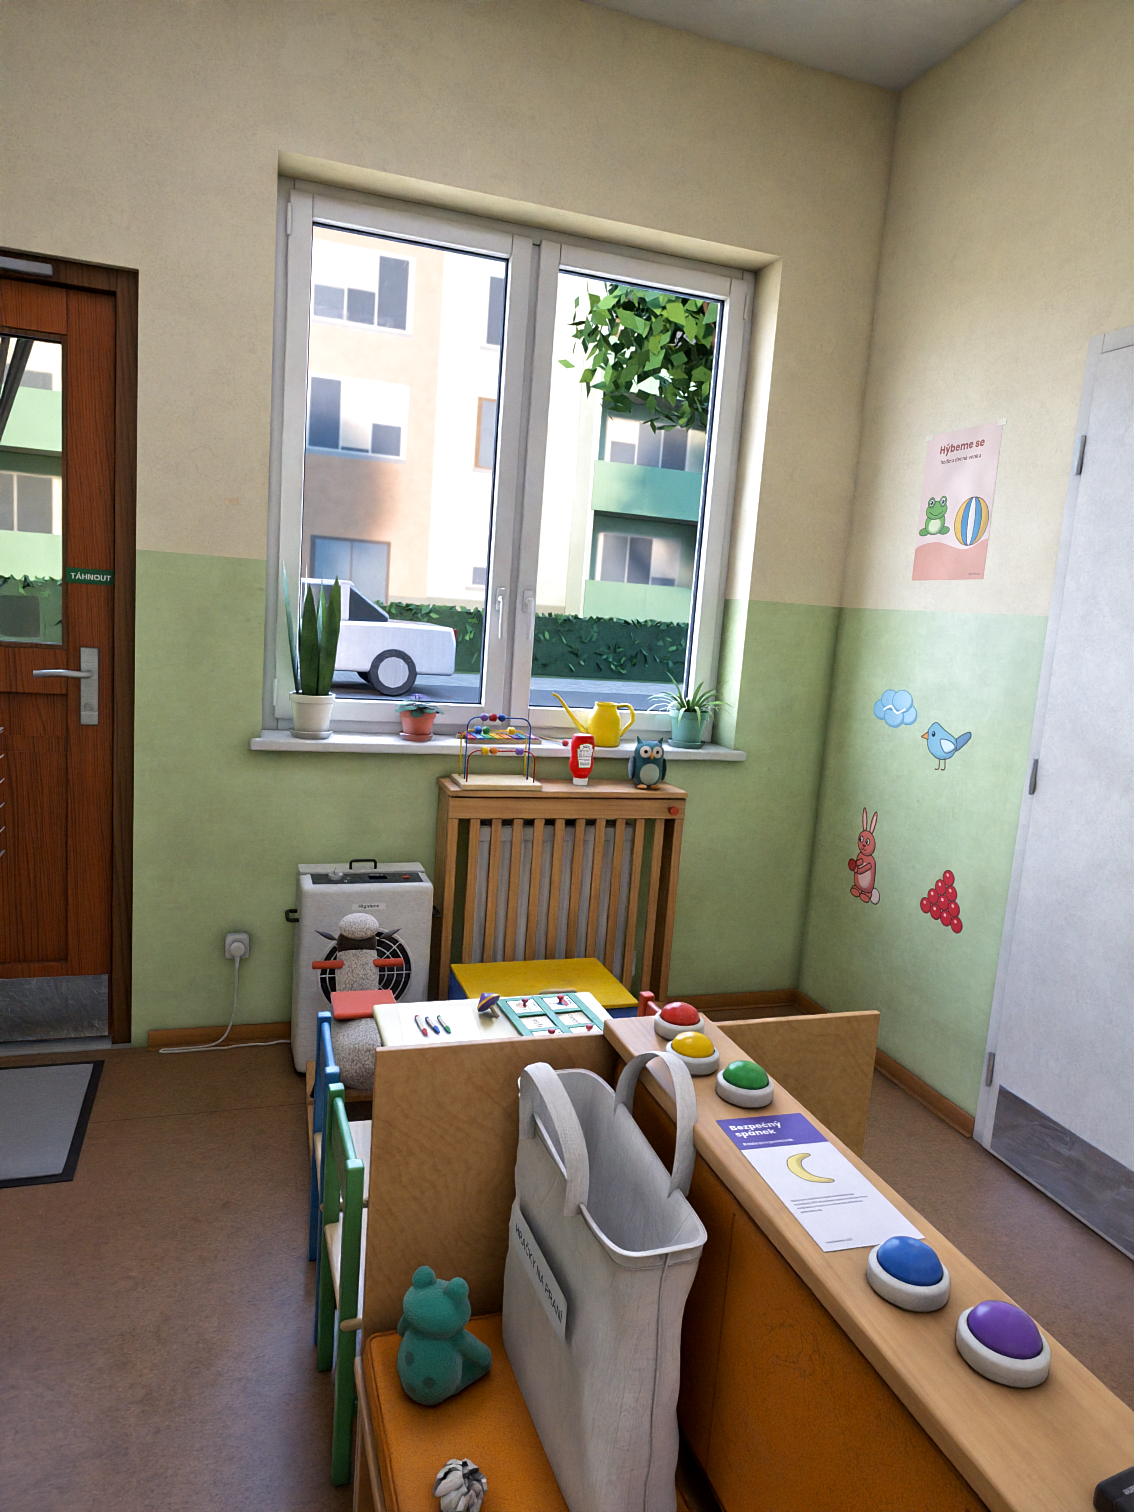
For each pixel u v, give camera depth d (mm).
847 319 3120
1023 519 2530
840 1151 969
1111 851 2222
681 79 2831
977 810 2661
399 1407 1083
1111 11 2308
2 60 2321
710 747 3268
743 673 3209
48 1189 2124
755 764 3279
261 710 2749
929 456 2878
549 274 2939
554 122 2740
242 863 2801
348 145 2585
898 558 3003
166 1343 1723
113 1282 1861
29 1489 1431
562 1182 1023
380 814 2904
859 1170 938
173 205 2480
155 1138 2347
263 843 2810
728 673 3287
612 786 2995
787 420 3112
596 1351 926
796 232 3018
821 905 3349
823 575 3244
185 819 2732
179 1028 2819
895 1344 713
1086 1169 2265
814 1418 807
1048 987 2383
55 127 2375
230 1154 2304
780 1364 857
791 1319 843
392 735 2998
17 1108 2419
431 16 2597
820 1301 782
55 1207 2066
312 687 2797
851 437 3193
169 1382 1640
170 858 2736
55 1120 2379
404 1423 1063
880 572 3085
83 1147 2288
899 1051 2945
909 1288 747
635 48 2776
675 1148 1065
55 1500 1417
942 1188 2385
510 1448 1042
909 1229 850
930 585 2862
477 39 2642
